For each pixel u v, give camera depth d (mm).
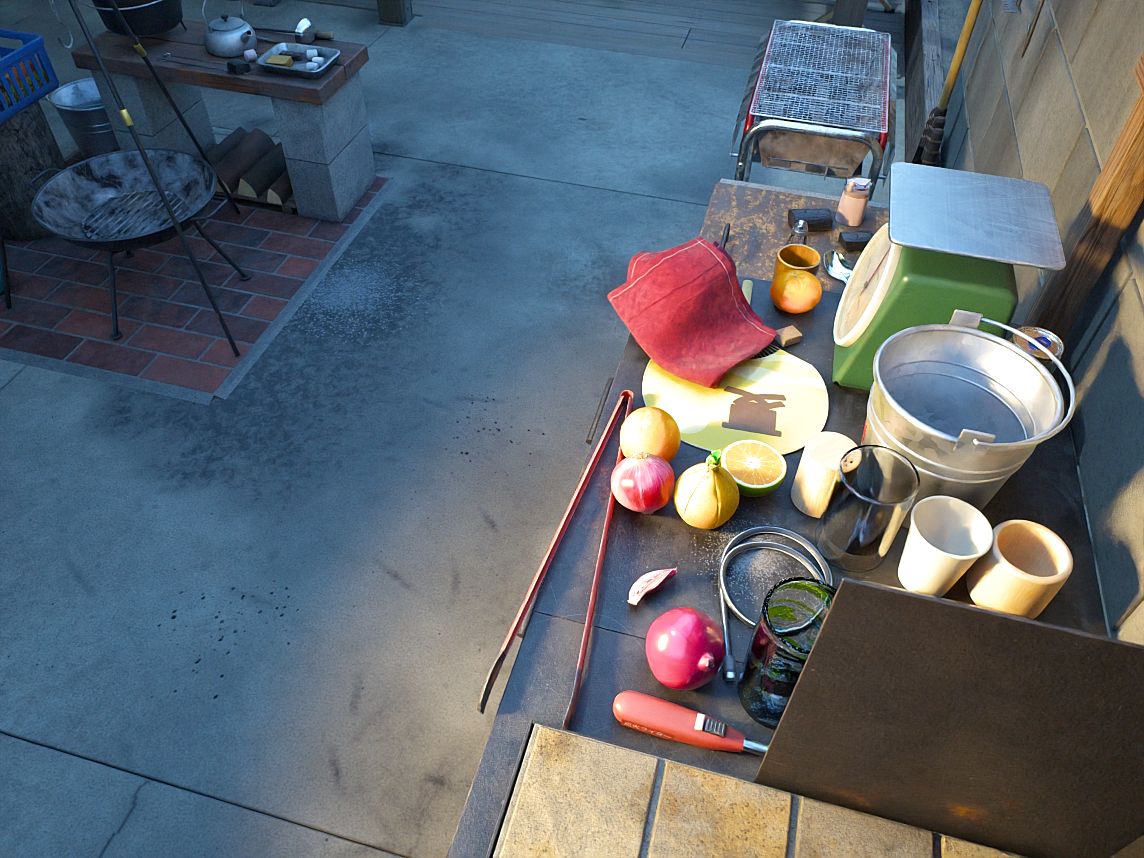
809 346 1193
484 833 736
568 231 2806
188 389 2241
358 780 1558
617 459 1012
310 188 2721
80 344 2356
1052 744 580
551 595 903
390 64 3660
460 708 1658
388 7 3892
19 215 2622
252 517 1968
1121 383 1002
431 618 1794
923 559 866
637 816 705
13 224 2638
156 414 2190
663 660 791
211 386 2248
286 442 2132
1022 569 917
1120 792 599
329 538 1931
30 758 1574
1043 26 1643
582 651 836
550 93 3500
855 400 1119
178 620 1778
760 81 2018
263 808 1521
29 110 2496
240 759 1580
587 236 2788
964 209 1012
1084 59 1368
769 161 1978
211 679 1689
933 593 899
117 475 2047
